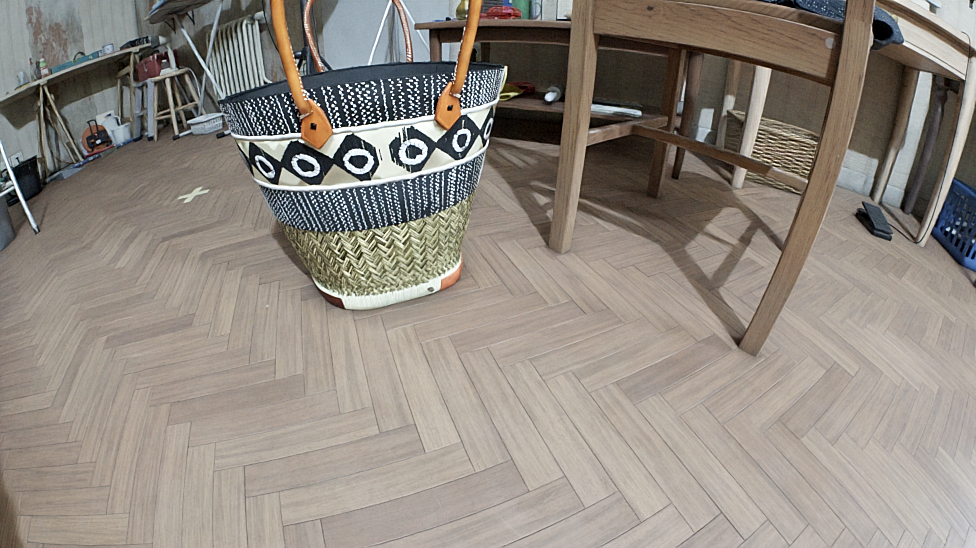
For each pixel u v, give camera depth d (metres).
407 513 0.311
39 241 0.821
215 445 0.350
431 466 0.354
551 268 0.647
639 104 1.306
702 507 0.299
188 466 0.320
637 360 0.470
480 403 0.421
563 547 0.283
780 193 1.017
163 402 0.386
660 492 0.320
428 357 0.480
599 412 0.406
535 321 0.537
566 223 0.650
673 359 0.468
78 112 2.018
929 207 0.716
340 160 0.380
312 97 0.327
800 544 0.240
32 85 1.270
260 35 1.890
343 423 0.393
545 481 0.340
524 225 0.777
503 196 0.901
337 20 1.654
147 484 0.289
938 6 0.524
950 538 0.154
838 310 0.532
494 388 0.439
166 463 0.317
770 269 0.646
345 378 0.447
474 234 0.746
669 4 0.382
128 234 0.801
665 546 0.273
